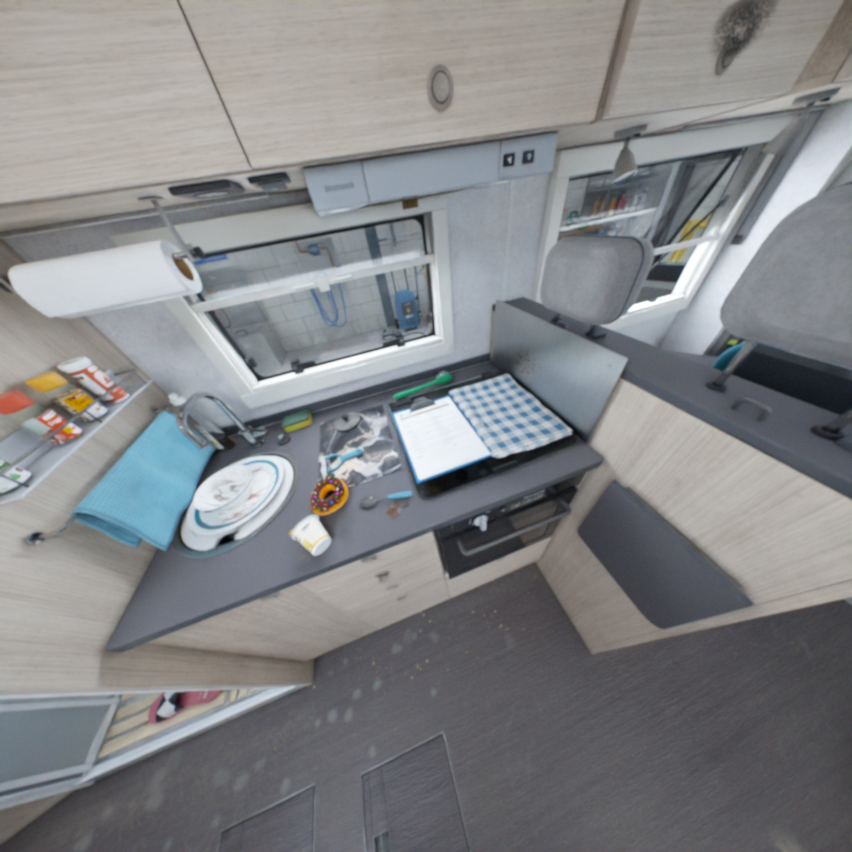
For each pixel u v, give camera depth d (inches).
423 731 35.14
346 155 13.99
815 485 12.22
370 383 37.77
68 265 15.27
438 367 39.38
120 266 15.73
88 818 33.44
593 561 31.06
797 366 16.76
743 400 14.66
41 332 20.02
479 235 29.71
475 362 40.66
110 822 32.96
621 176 22.76
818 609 38.92
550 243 31.64
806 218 10.93
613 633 31.57
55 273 15.17
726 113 22.47
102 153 11.36
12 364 17.84
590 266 20.79
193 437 22.71
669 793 29.22
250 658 29.99
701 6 13.83
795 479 12.79
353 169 14.89
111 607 19.05
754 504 14.64
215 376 30.42
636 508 20.82
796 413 14.35
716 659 36.48
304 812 31.58
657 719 33.24
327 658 42.44
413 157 15.37
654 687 35.31
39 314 20.25
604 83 15.45
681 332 49.78
